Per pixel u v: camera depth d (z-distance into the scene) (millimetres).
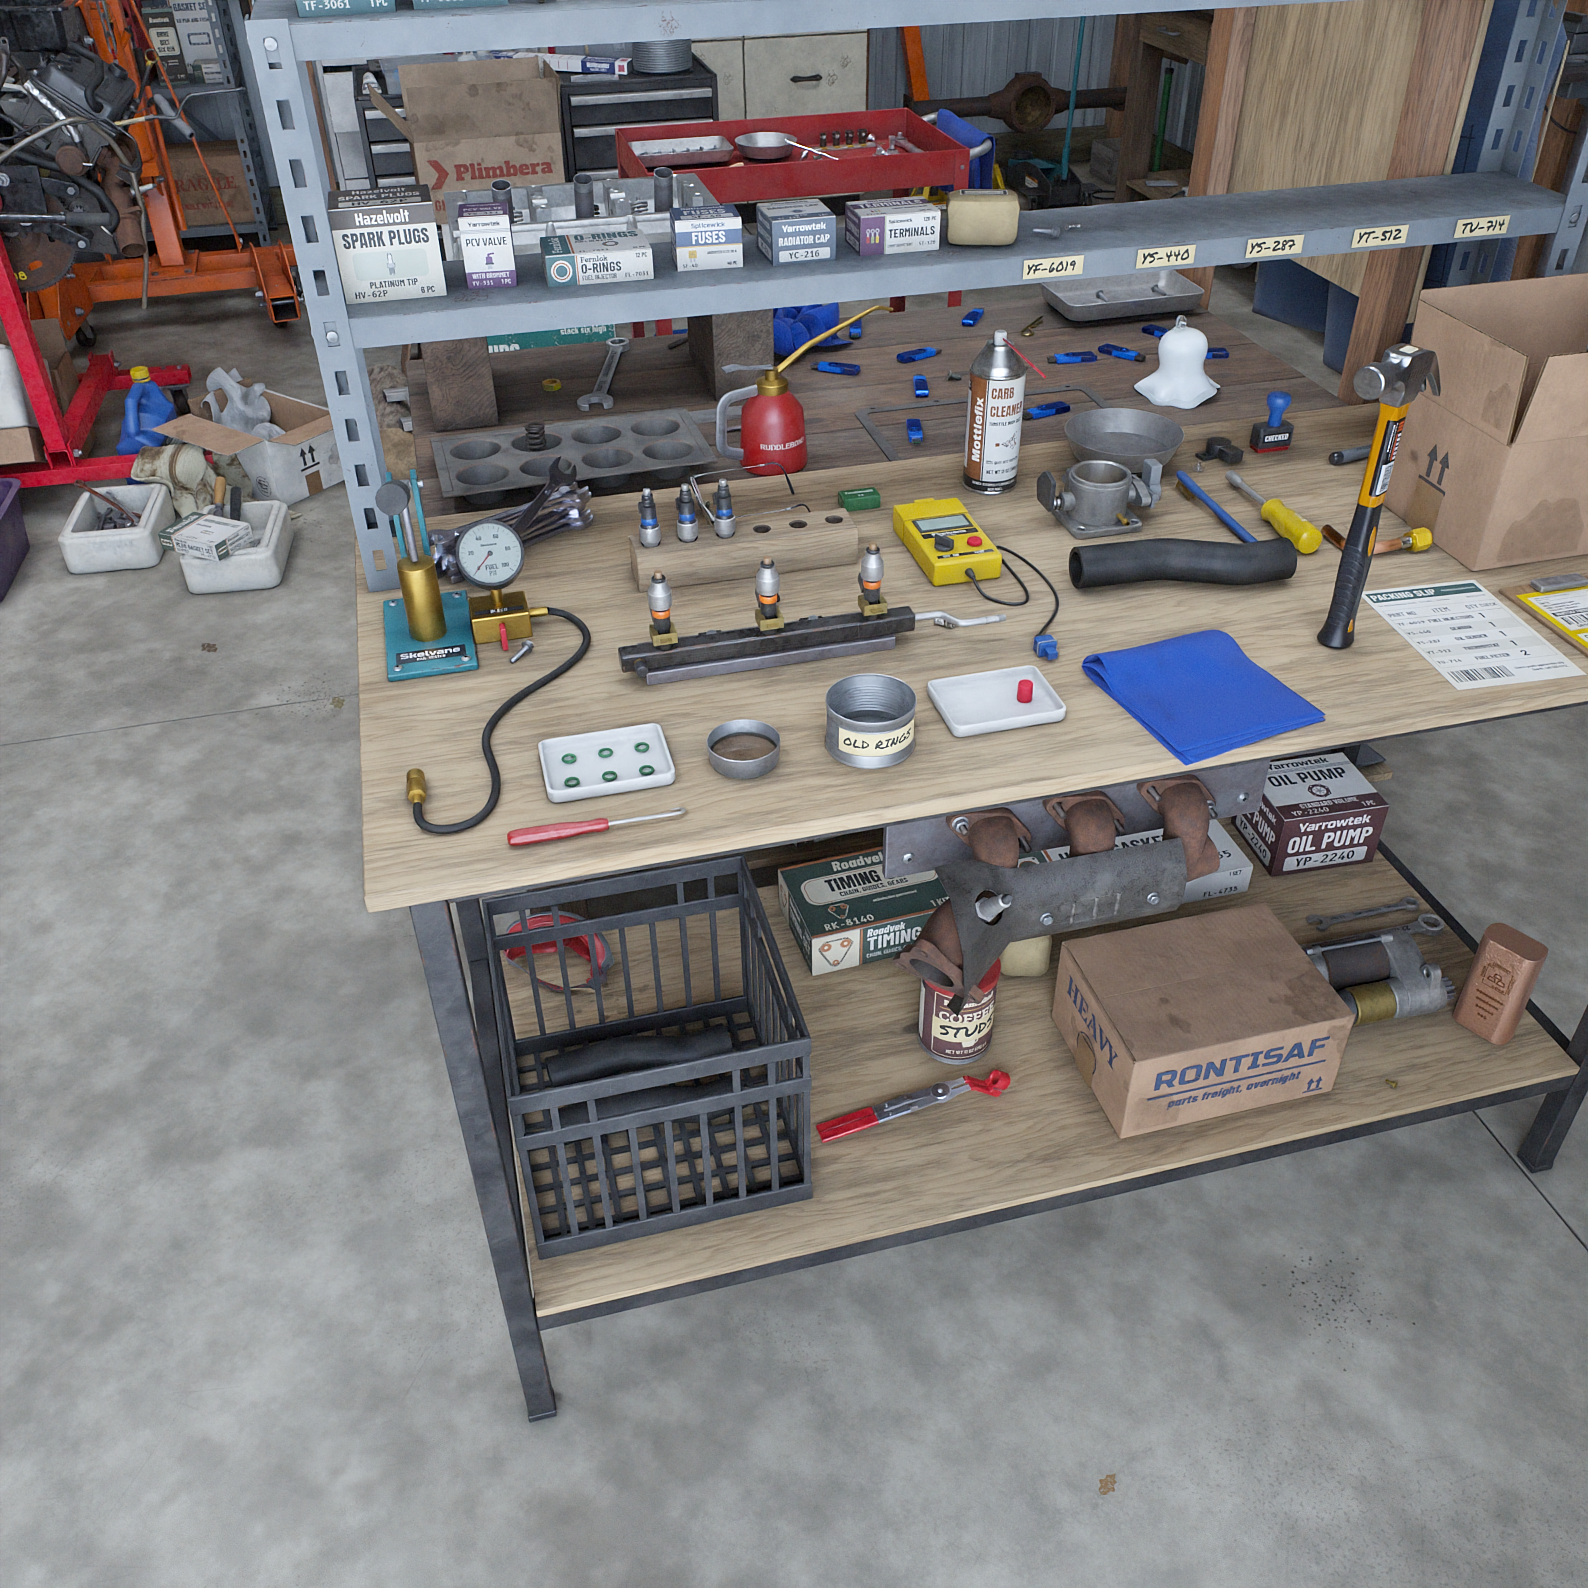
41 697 3025
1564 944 2372
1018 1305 1843
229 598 3361
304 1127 2089
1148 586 1567
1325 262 2092
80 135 3335
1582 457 1528
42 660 3145
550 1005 1978
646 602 1549
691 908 1825
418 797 1251
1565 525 1579
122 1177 2020
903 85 6223
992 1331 1814
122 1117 2107
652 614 1387
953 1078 1865
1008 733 1342
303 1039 2229
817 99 5540
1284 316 2381
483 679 1428
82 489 3851
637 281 1486
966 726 1329
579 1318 1629
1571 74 3390
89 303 4666
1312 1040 1761
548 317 1450
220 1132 2083
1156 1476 1662
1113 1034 1744
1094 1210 1959
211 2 5179
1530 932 2397
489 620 1468
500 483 1768
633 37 1320
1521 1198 1968
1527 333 1658
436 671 1431
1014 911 1444
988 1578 1573
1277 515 1650
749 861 2255
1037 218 1658
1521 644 1461
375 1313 1843
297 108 1282
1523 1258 1892
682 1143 1784
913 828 1472
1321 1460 1675
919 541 1595
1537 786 2722
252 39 1243
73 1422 1728
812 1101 1836
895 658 1452
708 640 1418
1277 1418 1717
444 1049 1327
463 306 1428
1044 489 1666
